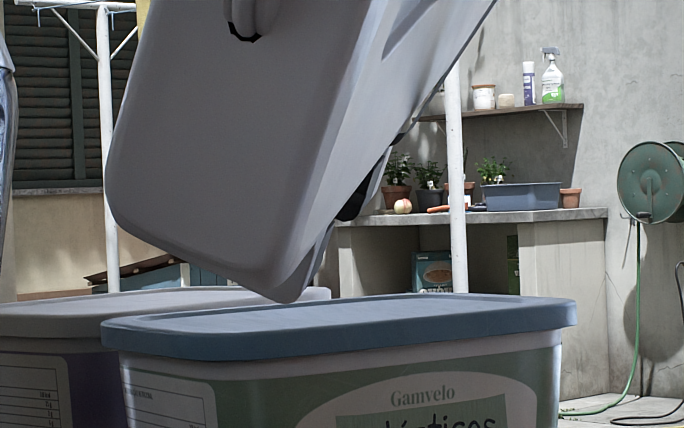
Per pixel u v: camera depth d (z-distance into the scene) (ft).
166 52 0.797
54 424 2.392
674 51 21.385
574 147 22.843
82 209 24.453
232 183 0.812
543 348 2.138
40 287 23.923
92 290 24.031
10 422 2.470
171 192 0.827
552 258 21.687
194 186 0.820
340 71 0.778
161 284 22.554
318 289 2.714
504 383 2.096
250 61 0.785
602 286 22.421
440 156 25.015
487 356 2.077
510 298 2.287
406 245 25.251
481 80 24.236
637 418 19.913
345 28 0.768
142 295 2.875
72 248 24.319
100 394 2.363
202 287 2.955
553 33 23.056
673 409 20.577
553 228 21.710
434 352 2.029
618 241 22.289
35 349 2.401
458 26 1.102
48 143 24.260
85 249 24.479
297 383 1.919
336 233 27.092
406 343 1.986
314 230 0.871
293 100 0.785
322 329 1.918
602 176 22.461
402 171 25.105
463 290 14.887
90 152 24.770
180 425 1.999
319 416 1.937
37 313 2.390
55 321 2.337
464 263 14.893
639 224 21.404
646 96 21.788
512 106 23.322
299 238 0.837
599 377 22.344
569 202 22.295
